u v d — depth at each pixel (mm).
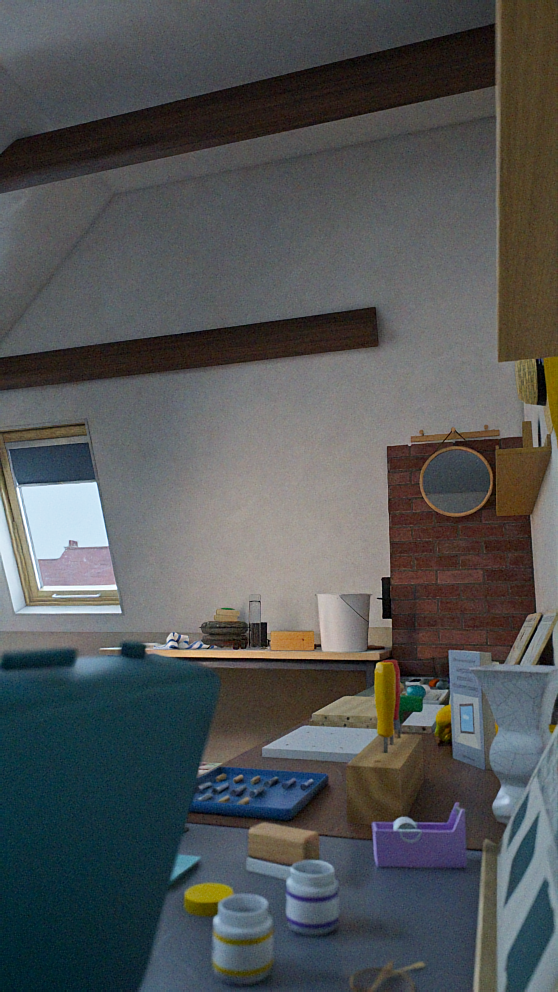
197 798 983
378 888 663
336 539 3627
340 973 502
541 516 2442
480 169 2992
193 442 3705
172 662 403
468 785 1080
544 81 499
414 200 3096
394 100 2495
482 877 651
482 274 3099
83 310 3677
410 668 3204
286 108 2560
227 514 3762
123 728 308
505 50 472
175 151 2769
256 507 3704
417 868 716
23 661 289
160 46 2576
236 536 3782
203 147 2746
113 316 3639
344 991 478
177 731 365
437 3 2395
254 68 2677
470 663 1254
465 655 1272
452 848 720
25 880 261
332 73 2526
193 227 3400
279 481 3628
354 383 3385
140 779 335
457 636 3166
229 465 3682
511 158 582
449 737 1453
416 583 3266
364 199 3152
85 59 2636
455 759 1284
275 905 622
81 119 2951
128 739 315
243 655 3166
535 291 817
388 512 3366
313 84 2543
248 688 3865
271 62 2649
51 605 4394
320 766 1220
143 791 341
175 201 3390
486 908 578
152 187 3403
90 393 3796
